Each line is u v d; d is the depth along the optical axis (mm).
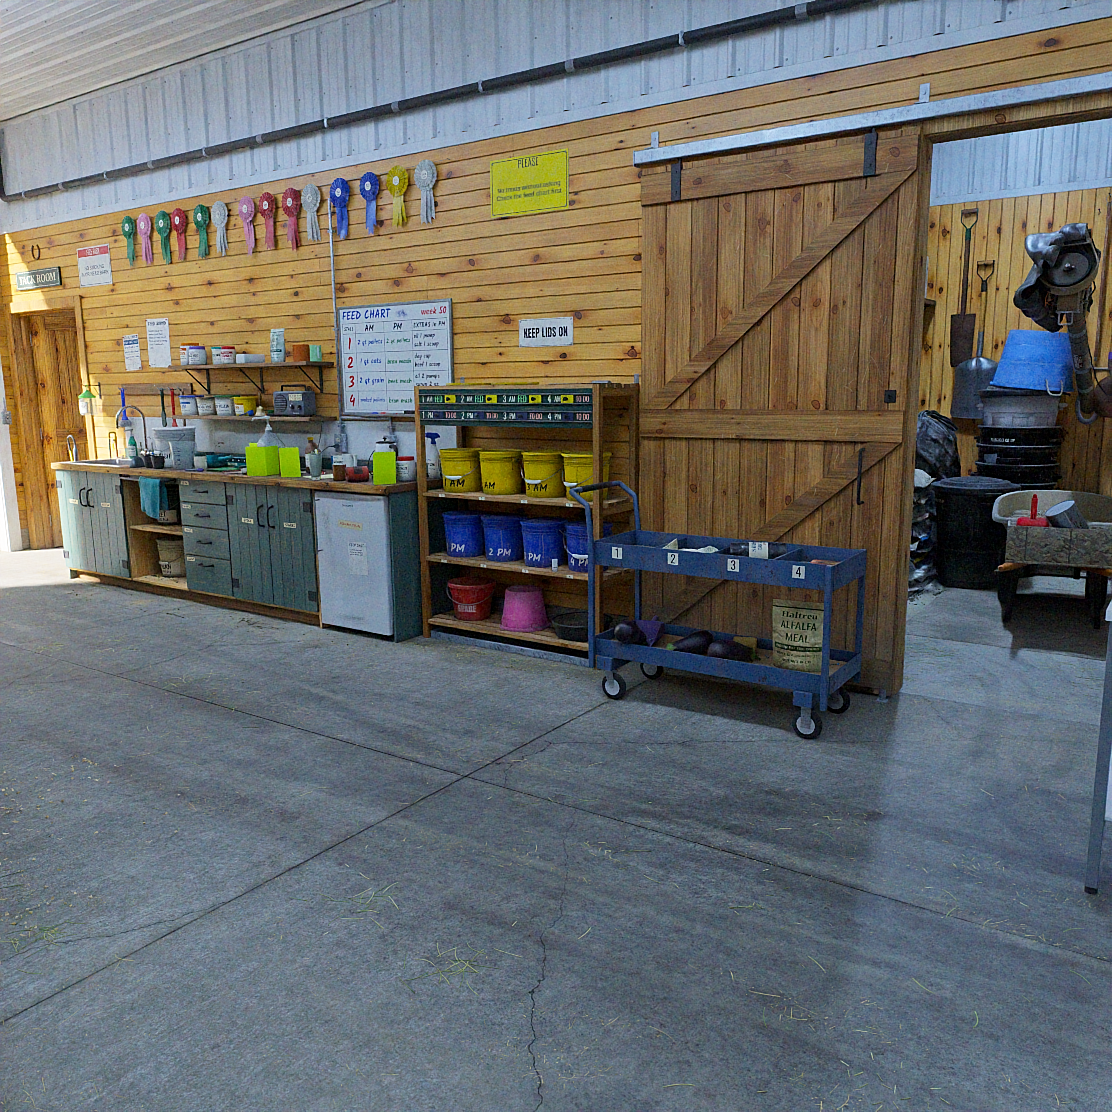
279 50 5990
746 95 4363
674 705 4305
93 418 7838
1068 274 5665
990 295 7238
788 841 3021
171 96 6649
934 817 3174
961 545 6543
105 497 6835
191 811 3284
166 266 6980
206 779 3551
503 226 5236
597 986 2305
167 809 3301
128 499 6750
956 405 7434
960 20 3822
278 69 6020
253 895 2736
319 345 6065
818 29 4138
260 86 6135
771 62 4274
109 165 7178
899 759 3663
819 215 4200
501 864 2897
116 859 2955
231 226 6507
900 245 4028
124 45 6220
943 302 7434
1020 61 3731
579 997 2265
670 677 4714
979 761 3635
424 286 5621
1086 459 7048
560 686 4594
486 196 5269
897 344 4097
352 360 6033
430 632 5510
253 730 4052
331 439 6267
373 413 5944
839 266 4185
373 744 3878
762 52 4286
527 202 5119
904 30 3946
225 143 6287
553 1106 1924
